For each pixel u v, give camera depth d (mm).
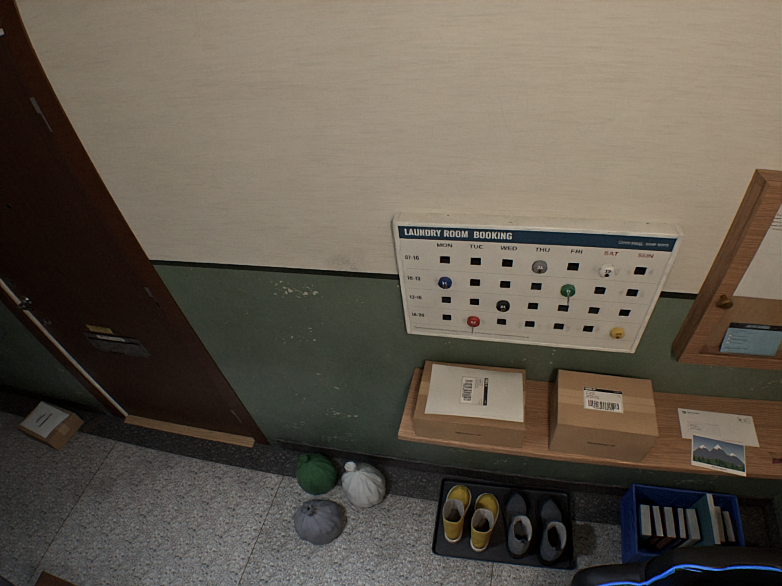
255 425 2107
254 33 804
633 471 1738
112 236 1346
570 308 1104
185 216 1195
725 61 676
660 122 778
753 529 1707
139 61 883
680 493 1715
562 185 915
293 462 2179
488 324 1207
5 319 1908
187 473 2170
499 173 925
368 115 888
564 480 1894
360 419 1853
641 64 715
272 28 792
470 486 2011
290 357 1609
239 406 1988
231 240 1228
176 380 1985
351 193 1035
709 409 1271
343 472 2119
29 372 2320
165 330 1687
